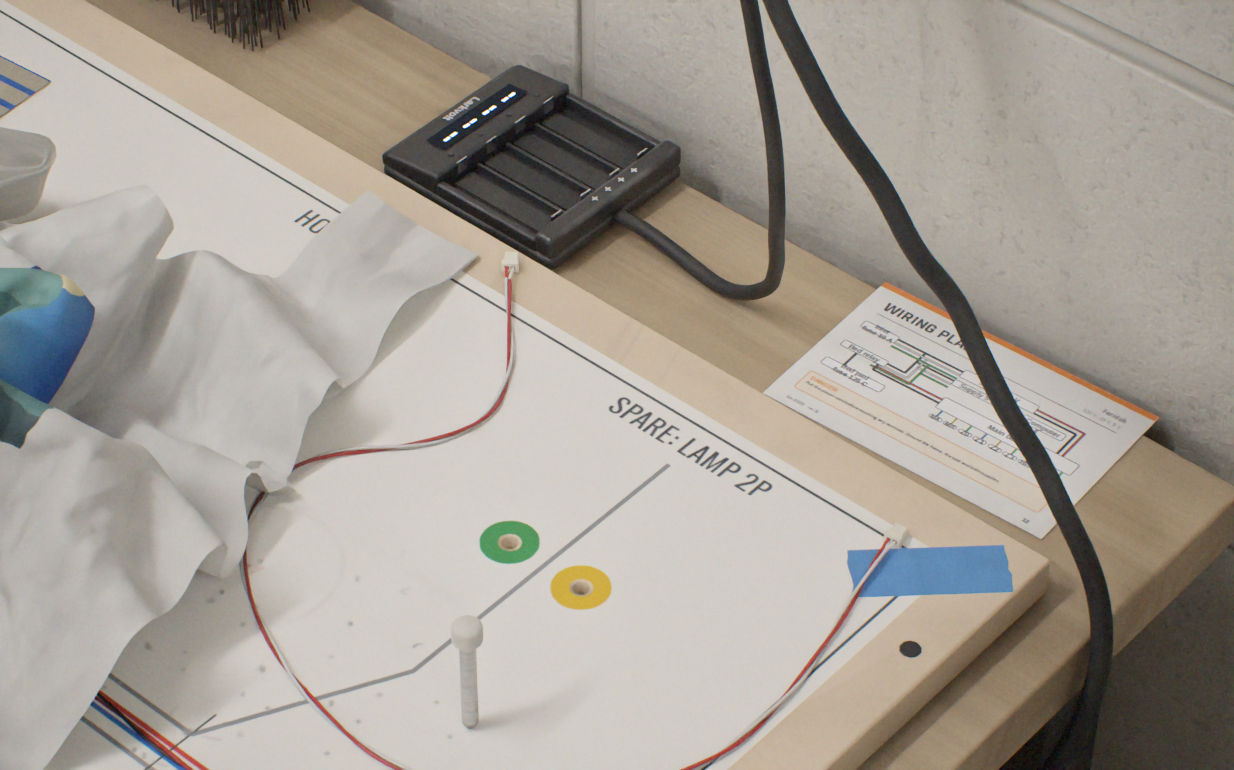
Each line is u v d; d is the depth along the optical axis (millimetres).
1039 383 1302
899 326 1326
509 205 1367
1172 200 1228
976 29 1251
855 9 1291
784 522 1219
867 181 1157
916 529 1217
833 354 1314
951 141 1293
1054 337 1311
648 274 1350
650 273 1351
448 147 1382
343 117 1426
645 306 1336
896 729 1165
